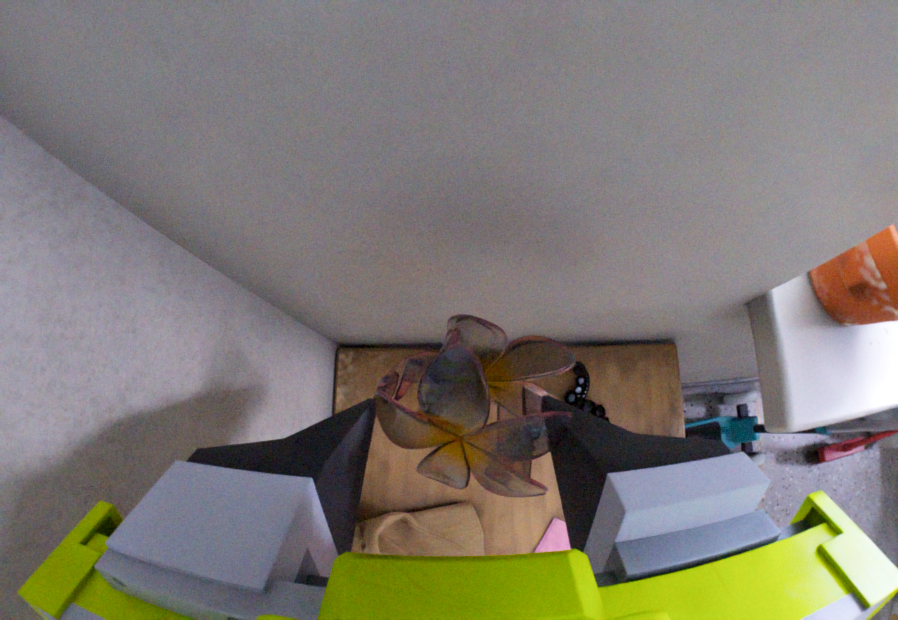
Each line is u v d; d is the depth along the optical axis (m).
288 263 0.171
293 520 0.058
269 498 0.063
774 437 1.010
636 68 0.066
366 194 0.118
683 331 0.316
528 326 0.293
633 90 0.072
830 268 0.180
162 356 0.134
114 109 0.066
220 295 0.179
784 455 0.987
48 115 0.059
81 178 0.087
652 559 0.056
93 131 0.070
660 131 0.084
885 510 0.848
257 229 0.137
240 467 0.074
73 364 0.088
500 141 0.093
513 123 0.086
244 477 0.068
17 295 0.067
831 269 0.179
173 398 0.139
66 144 0.072
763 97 0.065
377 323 0.285
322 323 0.286
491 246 0.156
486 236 0.147
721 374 0.807
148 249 0.125
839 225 0.113
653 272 0.179
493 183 0.112
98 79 0.055
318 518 0.070
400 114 0.083
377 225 0.138
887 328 0.188
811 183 0.092
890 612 0.683
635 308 0.244
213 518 0.056
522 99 0.078
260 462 0.076
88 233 0.094
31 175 0.067
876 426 0.467
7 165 0.058
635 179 0.106
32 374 0.071
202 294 0.164
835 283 0.177
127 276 0.114
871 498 0.878
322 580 0.060
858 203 0.096
